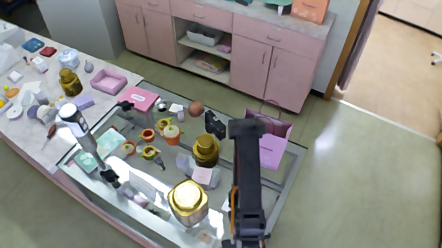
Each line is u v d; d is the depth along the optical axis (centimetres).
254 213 63.1
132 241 171.9
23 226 170.3
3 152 209.2
